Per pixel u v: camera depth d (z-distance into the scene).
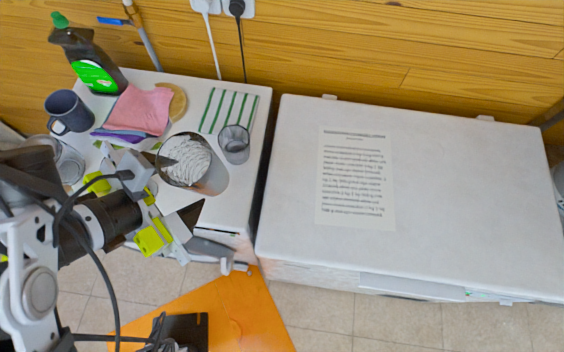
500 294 0.842
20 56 1.127
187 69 1.065
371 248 0.791
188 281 1.542
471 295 0.920
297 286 1.549
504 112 1.042
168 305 0.756
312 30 0.846
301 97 0.968
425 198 0.849
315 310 1.508
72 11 0.901
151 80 0.975
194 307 0.756
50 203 0.294
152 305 1.495
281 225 0.807
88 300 1.494
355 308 1.518
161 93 0.910
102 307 1.484
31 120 1.600
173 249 0.424
